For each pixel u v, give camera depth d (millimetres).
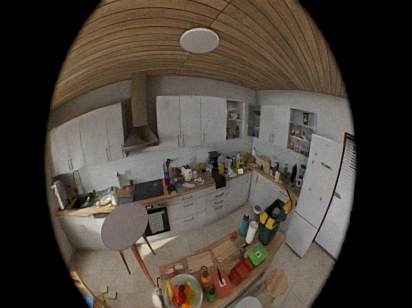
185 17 537
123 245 811
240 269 761
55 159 779
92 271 963
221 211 2406
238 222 2392
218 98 1977
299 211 1379
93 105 1279
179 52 1055
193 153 2398
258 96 2674
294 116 1760
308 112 1383
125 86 1503
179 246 1928
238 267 780
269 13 364
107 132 1308
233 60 1230
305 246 1159
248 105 2736
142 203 1552
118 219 1075
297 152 1640
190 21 585
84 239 1148
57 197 780
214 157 2252
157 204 1682
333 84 574
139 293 1057
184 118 1813
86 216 1142
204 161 2564
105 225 942
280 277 747
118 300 825
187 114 1817
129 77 1425
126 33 515
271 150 2547
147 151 1973
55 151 761
